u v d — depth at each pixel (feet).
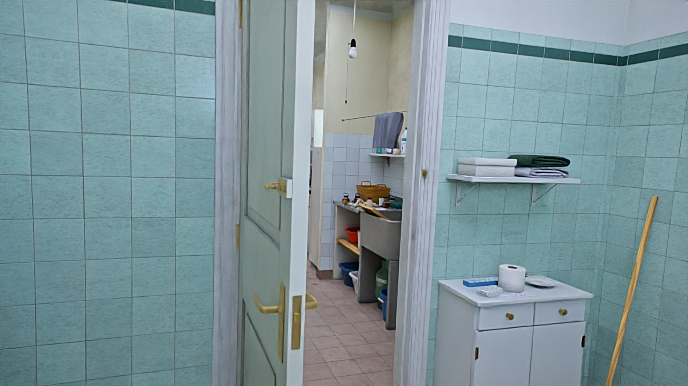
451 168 6.747
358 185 15.924
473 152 6.835
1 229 5.009
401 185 15.053
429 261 6.758
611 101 7.567
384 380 9.243
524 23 6.845
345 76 15.539
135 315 5.554
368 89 15.866
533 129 7.138
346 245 14.951
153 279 5.570
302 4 3.168
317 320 12.265
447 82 6.551
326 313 12.809
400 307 7.168
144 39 5.227
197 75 5.451
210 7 5.410
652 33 7.070
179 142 5.475
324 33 19.584
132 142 5.312
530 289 6.627
